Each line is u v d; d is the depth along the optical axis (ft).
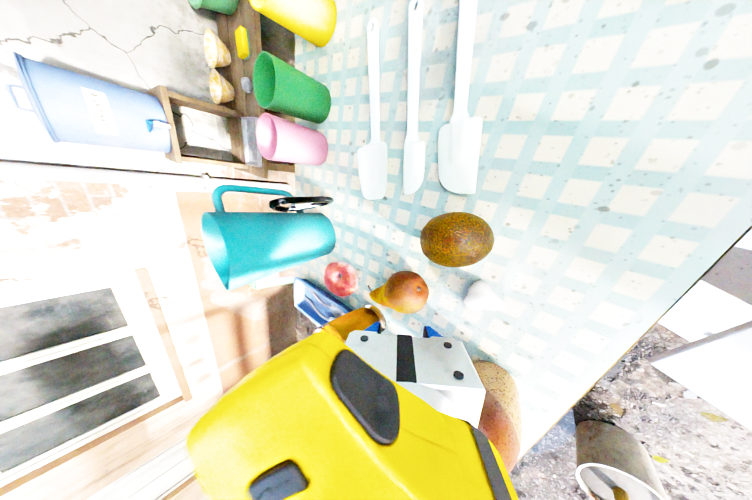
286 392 0.199
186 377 5.583
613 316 0.658
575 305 0.710
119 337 4.394
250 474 0.206
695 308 2.003
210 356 5.851
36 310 3.490
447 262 0.720
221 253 1.221
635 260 0.601
